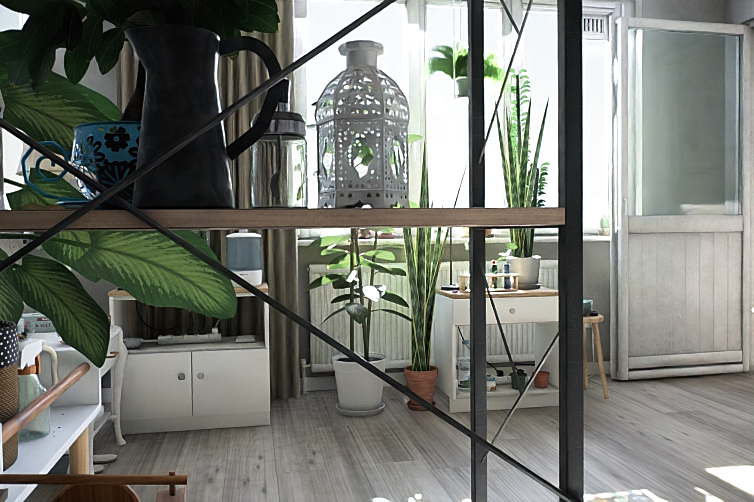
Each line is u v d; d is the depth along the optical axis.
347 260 3.418
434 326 3.609
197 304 1.198
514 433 3.005
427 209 0.649
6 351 1.099
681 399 3.566
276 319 3.558
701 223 4.051
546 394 3.453
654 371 4.000
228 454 2.764
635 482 2.410
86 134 0.729
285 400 3.640
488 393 3.344
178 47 0.626
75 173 0.579
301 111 3.868
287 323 3.555
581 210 0.680
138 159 0.638
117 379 2.878
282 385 3.544
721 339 4.116
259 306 3.503
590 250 4.192
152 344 3.185
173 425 3.095
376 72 0.791
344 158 0.770
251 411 3.094
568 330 0.681
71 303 1.031
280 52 3.486
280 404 3.557
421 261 3.322
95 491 0.825
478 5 0.954
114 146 0.741
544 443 2.860
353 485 2.412
